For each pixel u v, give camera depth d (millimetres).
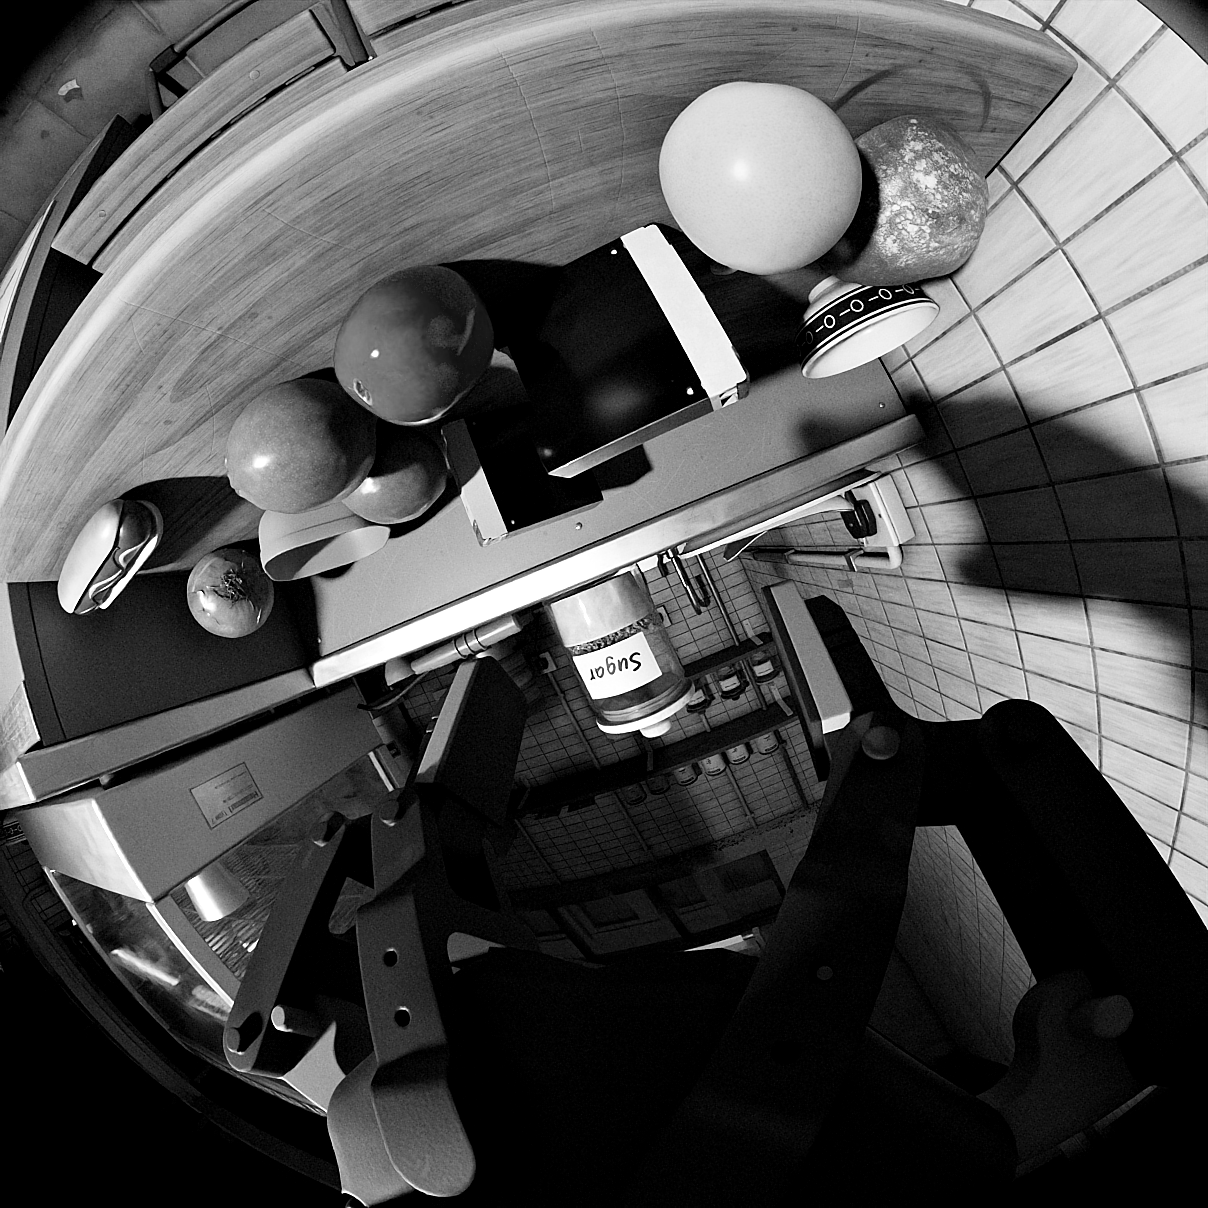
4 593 89
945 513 404
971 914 544
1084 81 67
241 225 72
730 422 380
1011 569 327
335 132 64
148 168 121
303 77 145
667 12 61
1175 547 151
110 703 148
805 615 75
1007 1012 367
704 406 167
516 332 174
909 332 293
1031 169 137
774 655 1728
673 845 1705
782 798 1705
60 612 129
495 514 271
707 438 379
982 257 215
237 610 239
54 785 79
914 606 541
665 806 1714
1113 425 176
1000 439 287
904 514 475
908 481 450
